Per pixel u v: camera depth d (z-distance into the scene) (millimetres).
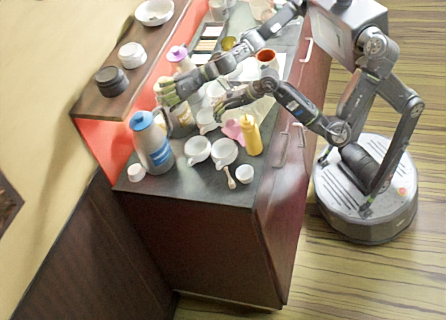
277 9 2507
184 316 2271
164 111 1798
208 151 1807
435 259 2278
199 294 2226
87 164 1673
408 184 2330
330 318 2159
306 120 1613
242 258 1902
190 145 1862
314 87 2690
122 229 1872
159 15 1876
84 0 1651
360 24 1689
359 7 1763
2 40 1325
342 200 2321
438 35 3473
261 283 1997
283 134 1999
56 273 1529
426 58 3313
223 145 1841
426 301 2147
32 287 1431
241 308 2255
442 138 2789
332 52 1894
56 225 1532
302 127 2209
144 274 2030
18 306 1383
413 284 2210
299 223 2347
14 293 1376
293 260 2231
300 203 2365
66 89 1569
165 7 1937
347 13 1747
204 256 1974
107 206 1779
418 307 2134
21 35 1388
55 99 1521
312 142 2644
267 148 1820
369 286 2234
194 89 1581
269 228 1849
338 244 2410
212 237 1856
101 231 1746
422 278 2223
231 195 1688
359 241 2323
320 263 2353
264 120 1931
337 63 3422
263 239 1811
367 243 2316
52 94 1509
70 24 1585
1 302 1334
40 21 1458
